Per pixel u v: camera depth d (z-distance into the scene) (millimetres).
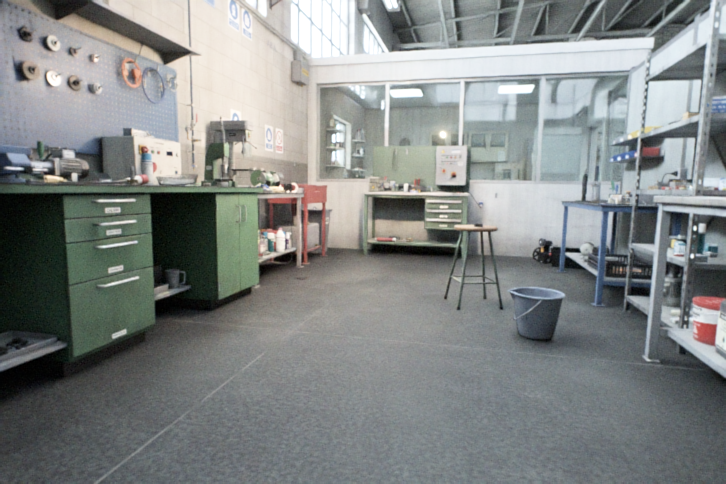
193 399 1909
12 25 2424
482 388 2057
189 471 1426
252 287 4049
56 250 2022
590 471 1456
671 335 2348
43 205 2010
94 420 1727
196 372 2187
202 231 3216
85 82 2890
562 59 5890
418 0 11591
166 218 3273
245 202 3575
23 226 2050
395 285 4247
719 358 1979
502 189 6250
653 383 2139
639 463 1503
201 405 1858
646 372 2269
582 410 1863
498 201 6281
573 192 6041
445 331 2882
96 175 2812
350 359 2384
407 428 1702
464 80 6257
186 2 3882
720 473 1456
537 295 2932
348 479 1398
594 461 1511
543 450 1571
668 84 3852
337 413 1808
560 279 4659
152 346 2534
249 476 1405
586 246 4807
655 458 1533
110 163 3016
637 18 14570
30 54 2528
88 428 1669
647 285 3497
